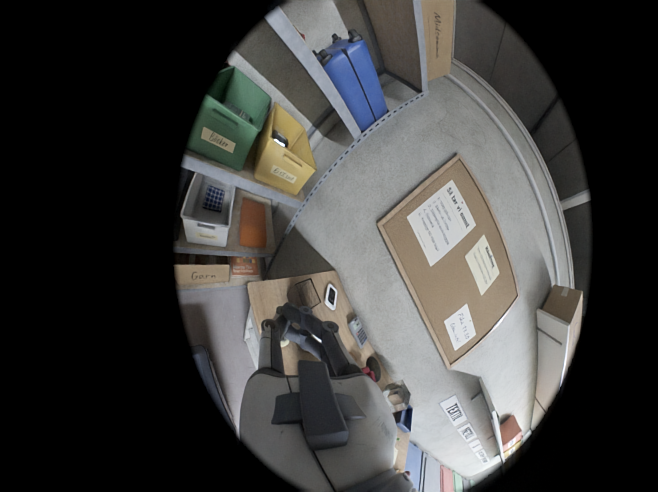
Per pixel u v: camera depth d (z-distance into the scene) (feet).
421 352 1.748
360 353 1.629
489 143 1.565
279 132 1.582
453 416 1.317
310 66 0.557
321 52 0.571
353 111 1.495
